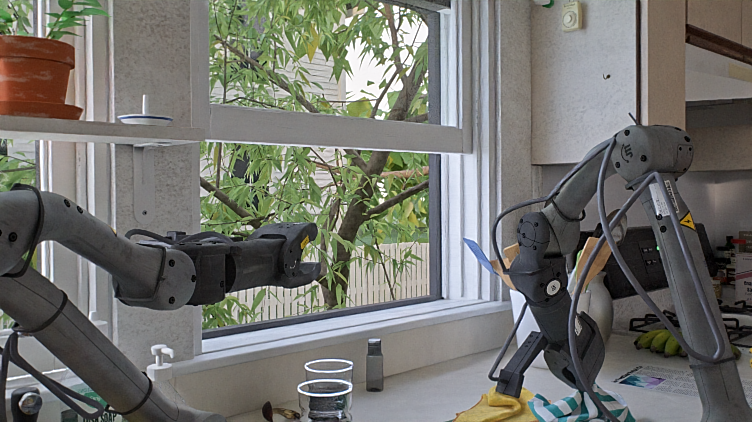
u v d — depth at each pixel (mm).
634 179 820
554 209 977
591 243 1426
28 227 587
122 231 1064
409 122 1611
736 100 2199
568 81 1736
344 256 3547
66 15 984
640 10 1603
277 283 945
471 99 1746
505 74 1735
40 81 875
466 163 1775
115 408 722
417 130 1610
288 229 990
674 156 812
